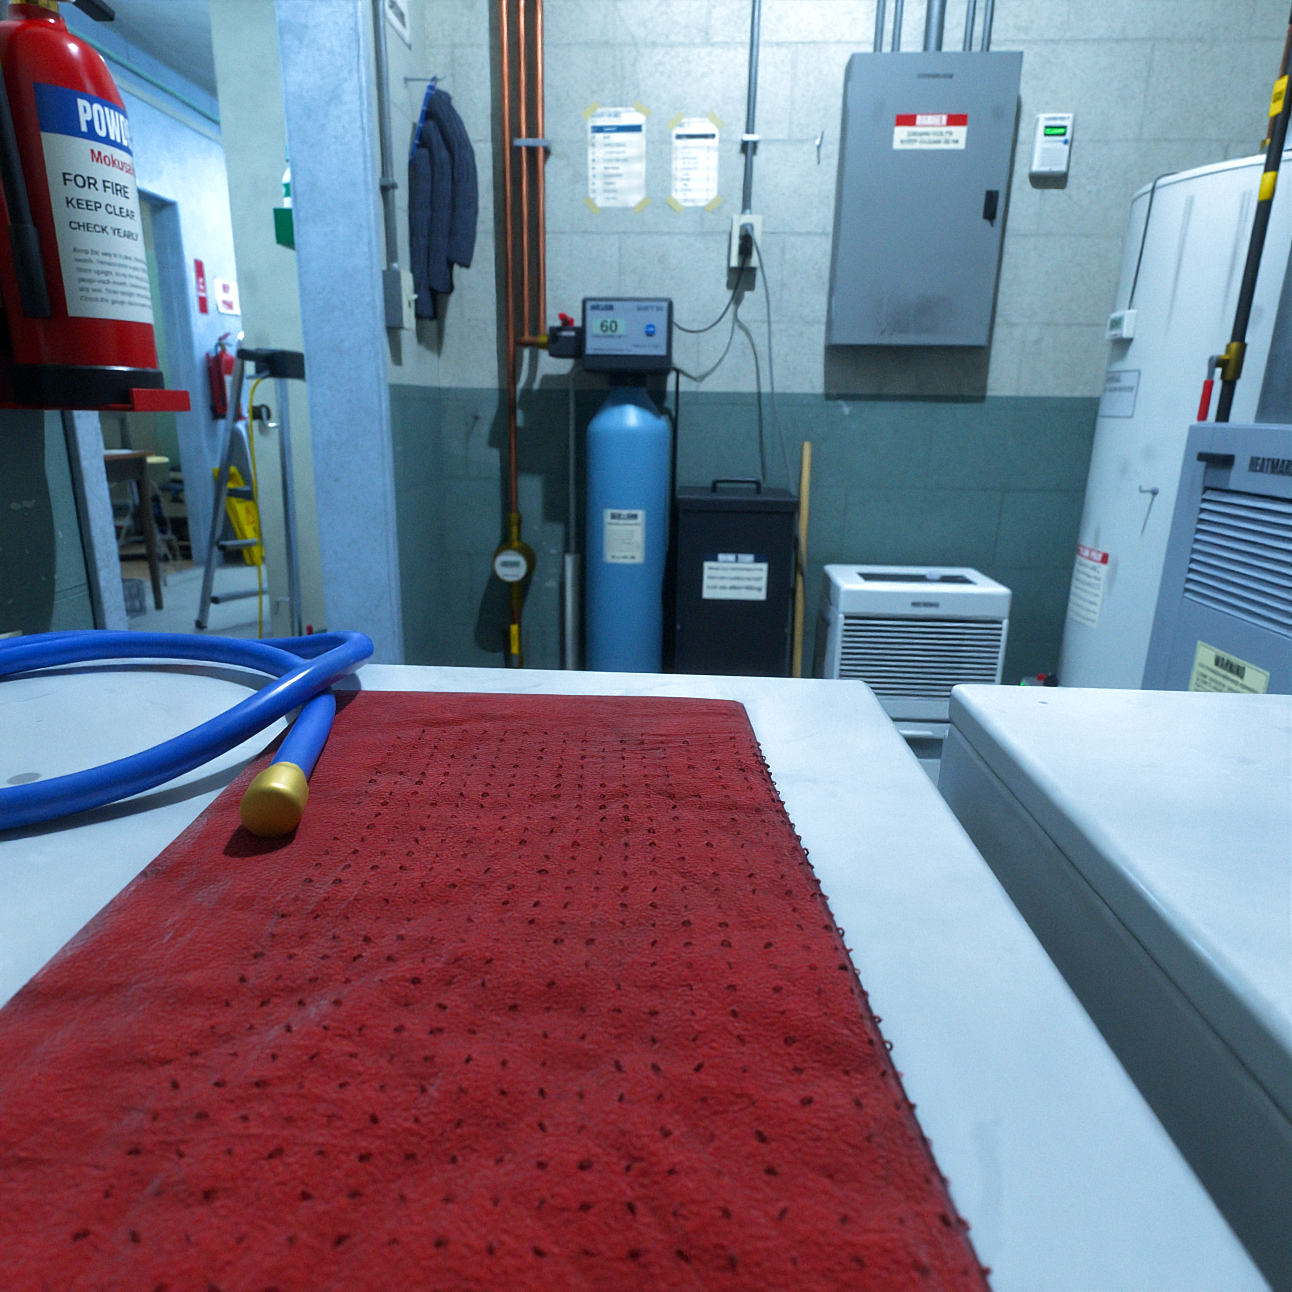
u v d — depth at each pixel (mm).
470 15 2026
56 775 313
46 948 216
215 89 5044
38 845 265
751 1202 145
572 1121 161
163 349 7037
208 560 3760
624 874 245
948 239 2003
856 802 302
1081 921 292
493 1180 149
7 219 720
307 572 3281
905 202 1988
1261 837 282
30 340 745
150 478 7328
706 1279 132
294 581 2650
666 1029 184
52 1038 179
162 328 6993
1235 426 1281
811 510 2282
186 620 4025
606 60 2034
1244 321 1448
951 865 262
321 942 212
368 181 1690
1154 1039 247
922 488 2250
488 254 2162
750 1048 180
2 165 688
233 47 2846
